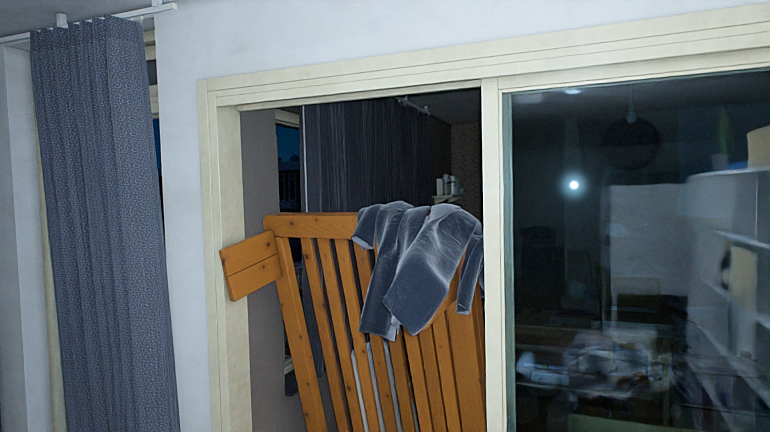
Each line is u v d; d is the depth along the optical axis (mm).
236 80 1835
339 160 2682
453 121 5420
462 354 1726
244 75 1821
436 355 1864
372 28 1643
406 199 3850
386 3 1620
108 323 1916
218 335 1935
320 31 1713
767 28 1248
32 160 2427
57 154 1940
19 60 2374
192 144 1943
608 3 1384
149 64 2824
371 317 1649
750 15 1257
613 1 1379
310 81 1725
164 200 2011
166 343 1959
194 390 2010
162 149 2000
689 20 1305
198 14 1897
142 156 1881
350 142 2890
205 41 1892
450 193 5199
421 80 1580
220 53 1870
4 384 2448
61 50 1888
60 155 1948
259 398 2192
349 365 2125
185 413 2034
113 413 1995
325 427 2315
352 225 1831
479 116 5106
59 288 2019
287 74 1755
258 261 2009
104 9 1997
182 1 1921
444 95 3944
